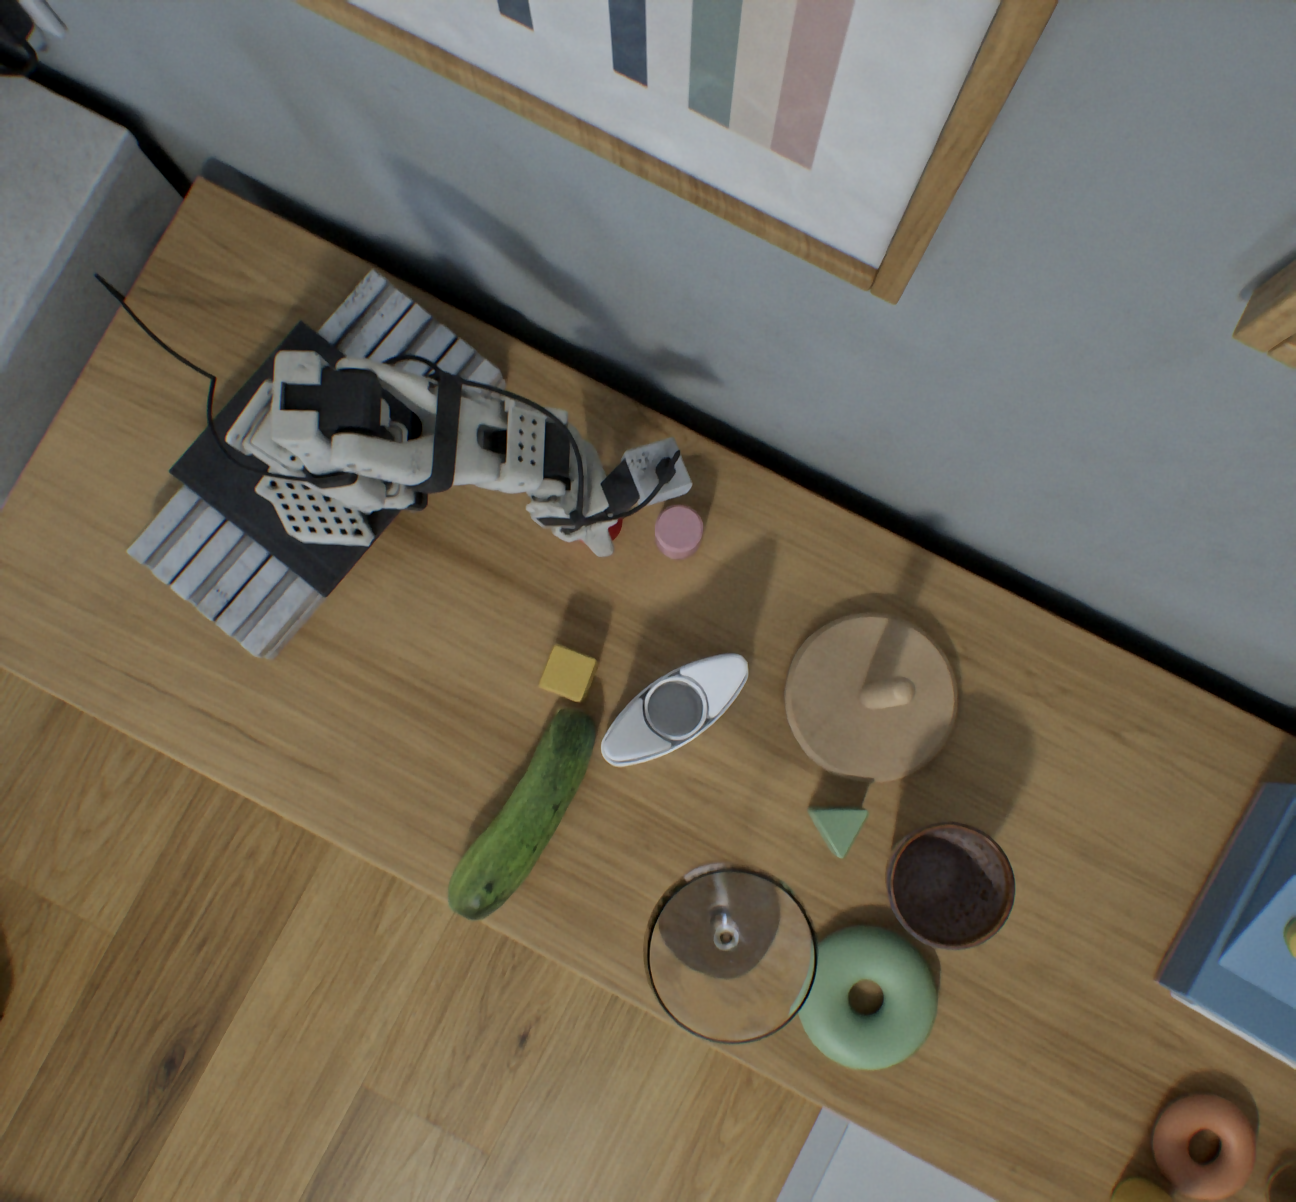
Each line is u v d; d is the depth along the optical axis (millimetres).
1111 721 932
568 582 943
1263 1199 897
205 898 1667
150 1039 1648
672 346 861
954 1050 908
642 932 917
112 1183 1630
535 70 538
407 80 660
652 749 858
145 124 1004
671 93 498
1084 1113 904
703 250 675
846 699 916
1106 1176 899
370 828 925
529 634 939
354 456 657
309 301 966
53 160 956
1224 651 898
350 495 741
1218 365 520
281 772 929
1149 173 422
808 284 648
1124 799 926
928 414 739
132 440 955
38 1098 1641
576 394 958
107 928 1663
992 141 450
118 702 934
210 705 934
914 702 916
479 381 918
